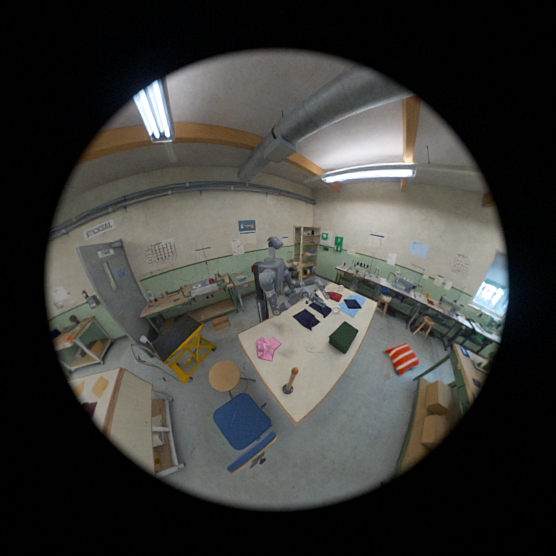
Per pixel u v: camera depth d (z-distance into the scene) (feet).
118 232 2.086
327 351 2.176
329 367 1.798
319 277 12.726
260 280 2.860
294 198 8.294
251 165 3.166
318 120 0.865
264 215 7.713
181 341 2.898
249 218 7.140
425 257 3.442
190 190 3.941
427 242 3.084
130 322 2.465
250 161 2.973
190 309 6.649
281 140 1.671
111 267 1.769
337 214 8.550
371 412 1.449
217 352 4.539
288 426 1.757
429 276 3.371
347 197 7.070
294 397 1.322
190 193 4.178
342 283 10.406
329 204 8.769
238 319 6.896
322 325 2.964
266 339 2.559
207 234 5.875
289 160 3.802
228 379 2.294
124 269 2.700
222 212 5.883
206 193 4.752
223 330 5.946
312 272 12.689
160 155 1.529
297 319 3.264
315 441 1.142
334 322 3.012
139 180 1.827
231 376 2.396
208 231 5.842
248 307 8.076
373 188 4.962
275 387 1.524
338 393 2.611
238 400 1.797
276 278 3.224
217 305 7.350
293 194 8.055
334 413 1.927
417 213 3.076
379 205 5.220
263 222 7.908
